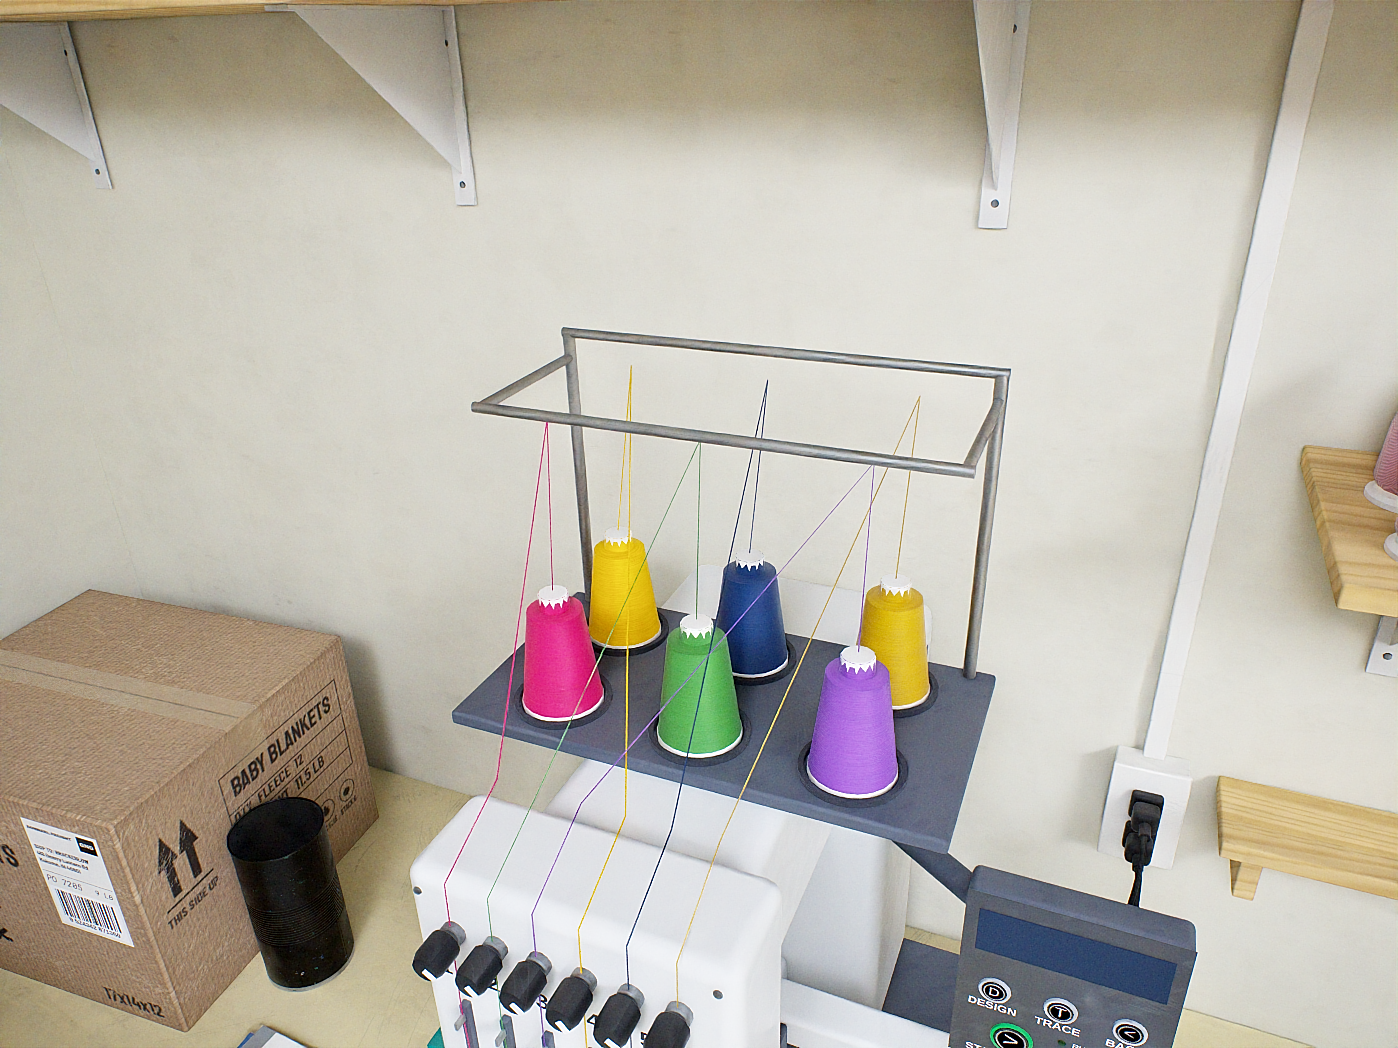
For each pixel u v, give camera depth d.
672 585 1.154
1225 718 0.958
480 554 1.252
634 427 0.672
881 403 0.962
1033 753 1.058
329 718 1.283
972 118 0.828
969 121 0.830
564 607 0.743
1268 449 0.845
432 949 0.592
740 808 0.692
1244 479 0.862
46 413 1.389
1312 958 1.029
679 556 1.133
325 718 1.275
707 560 1.120
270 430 1.308
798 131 0.887
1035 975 0.737
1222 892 1.038
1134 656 0.968
